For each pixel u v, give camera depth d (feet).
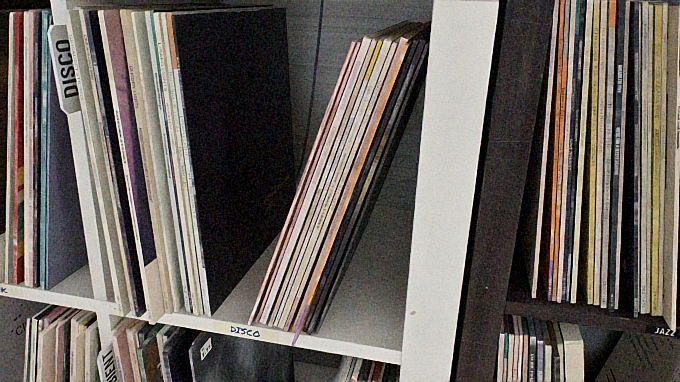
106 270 1.957
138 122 1.674
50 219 1.919
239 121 2.052
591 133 1.703
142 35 1.626
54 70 1.588
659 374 2.514
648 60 1.593
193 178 1.728
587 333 3.305
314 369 3.396
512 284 2.014
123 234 1.779
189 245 1.821
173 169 1.735
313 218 1.687
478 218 1.818
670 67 1.557
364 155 1.485
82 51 1.599
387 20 2.988
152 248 1.810
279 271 1.784
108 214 1.766
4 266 2.052
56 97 1.763
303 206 1.683
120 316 2.077
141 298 1.887
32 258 1.988
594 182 1.752
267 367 2.719
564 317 1.873
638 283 1.825
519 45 1.607
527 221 2.109
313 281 1.750
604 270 1.828
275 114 2.439
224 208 1.963
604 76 1.637
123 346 2.019
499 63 1.637
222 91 1.895
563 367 2.033
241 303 1.997
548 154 1.854
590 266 1.850
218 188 1.906
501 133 1.705
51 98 1.743
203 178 1.791
